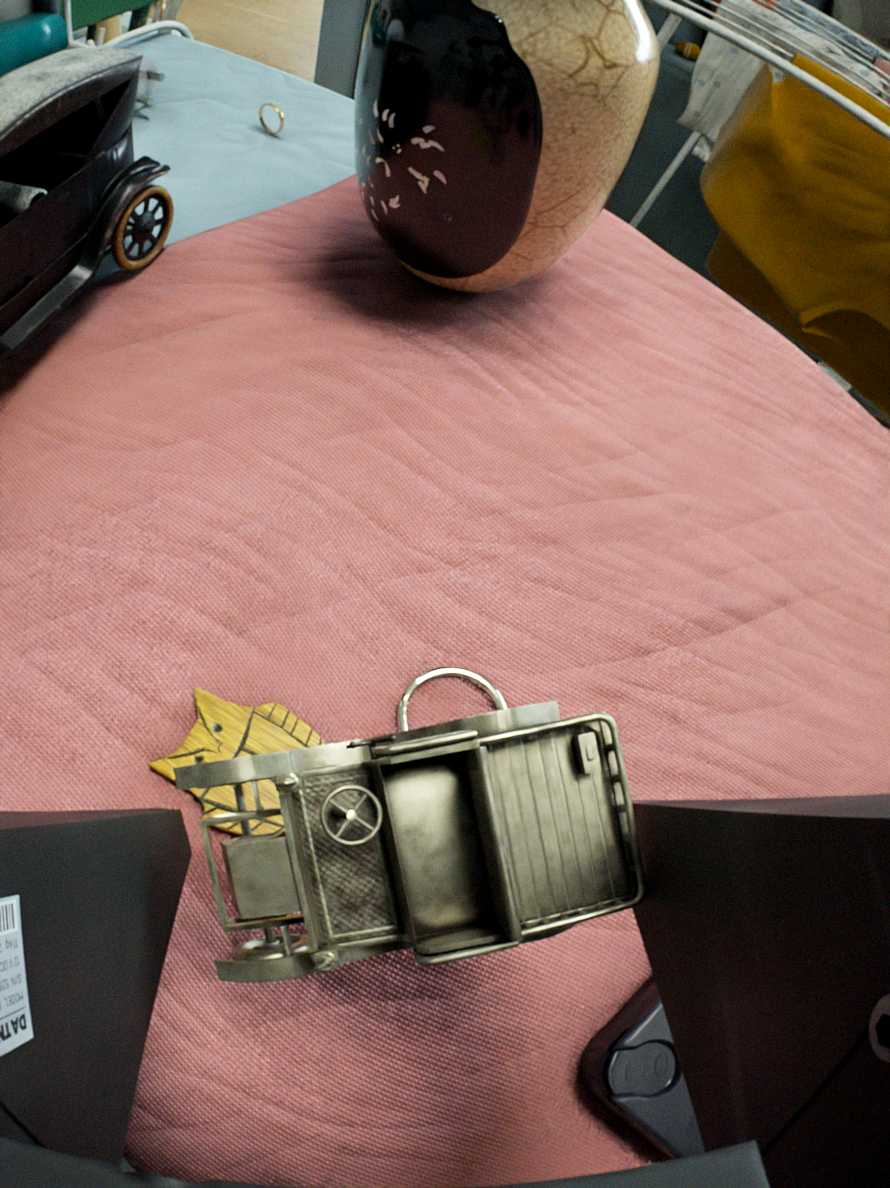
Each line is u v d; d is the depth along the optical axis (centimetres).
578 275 31.6
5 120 17.6
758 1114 6.4
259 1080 16.1
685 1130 14.9
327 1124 15.8
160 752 19.7
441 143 20.9
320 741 20.2
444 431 26.1
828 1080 5.3
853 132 58.4
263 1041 16.7
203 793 19.0
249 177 32.0
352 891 12.1
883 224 63.6
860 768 22.8
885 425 165.2
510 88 18.6
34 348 25.2
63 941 7.3
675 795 21.5
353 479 24.7
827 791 22.2
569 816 11.8
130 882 9.8
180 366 25.8
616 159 22.3
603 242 33.2
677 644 23.8
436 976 18.1
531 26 17.2
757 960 7.2
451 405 26.6
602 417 27.7
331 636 22.0
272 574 22.6
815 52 68.0
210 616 21.8
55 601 21.1
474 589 23.6
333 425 25.5
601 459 26.7
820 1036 5.6
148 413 24.7
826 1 176.6
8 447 23.2
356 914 12.0
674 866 10.2
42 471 23.0
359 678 21.6
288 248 29.5
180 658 21.0
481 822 11.4
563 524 25.2
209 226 29.8
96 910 8.4
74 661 20.4
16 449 23.2
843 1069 5.1
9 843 6.4
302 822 12.3
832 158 62.4
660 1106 15.2
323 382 26.2
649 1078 15.8
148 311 26.8
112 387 25.0
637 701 22.7
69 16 41.0
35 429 23.7
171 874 11.8
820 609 25.5
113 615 21.3
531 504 25.3
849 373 82.9
